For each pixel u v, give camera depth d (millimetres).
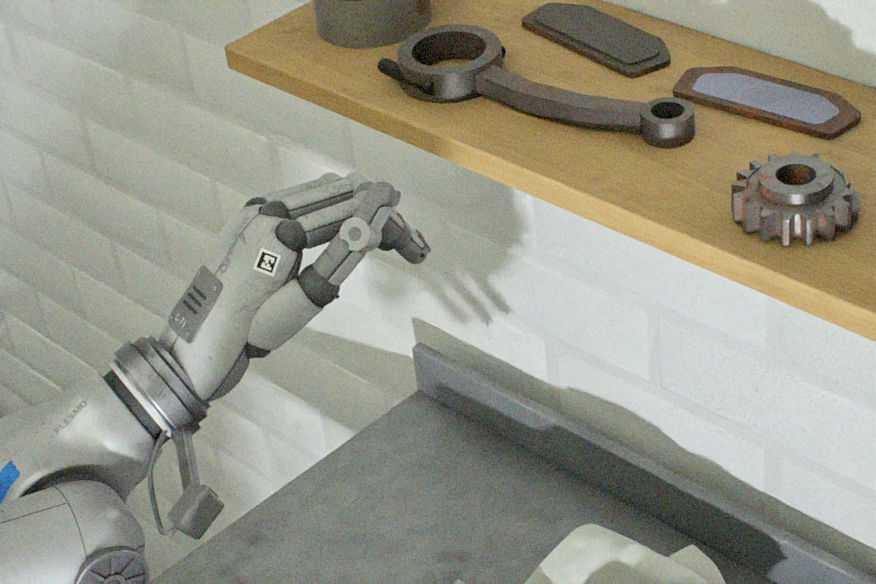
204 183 1876
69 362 2389
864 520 1376
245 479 2165
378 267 1709
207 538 2342
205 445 2200
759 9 1198
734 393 1415
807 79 1172
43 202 2201
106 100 1945
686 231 1043
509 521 1520
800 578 1398
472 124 1172
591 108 1138
